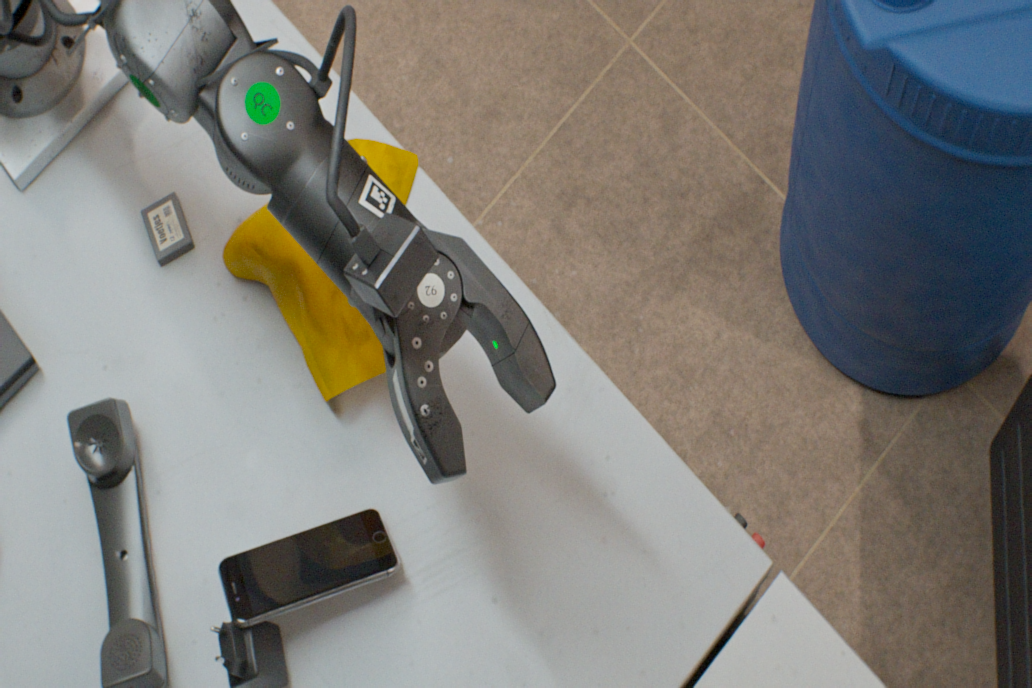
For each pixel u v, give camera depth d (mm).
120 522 1199
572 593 1170
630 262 2036
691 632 1153
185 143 1319
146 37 943
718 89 2104
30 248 1301
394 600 1180
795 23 2125
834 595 1878
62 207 1310
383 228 880
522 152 2100
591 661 1153
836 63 1489
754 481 1930
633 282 2027
